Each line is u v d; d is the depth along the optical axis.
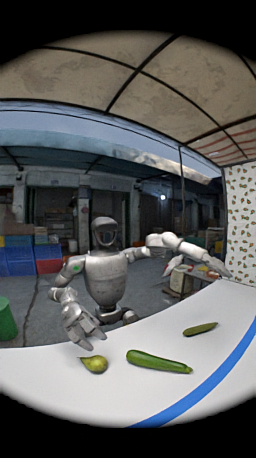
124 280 0.620
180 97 1.001
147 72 0.675
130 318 0.644
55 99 0.946
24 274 2.346
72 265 0.511
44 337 0.896
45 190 5.541
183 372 0.206
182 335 0.378
